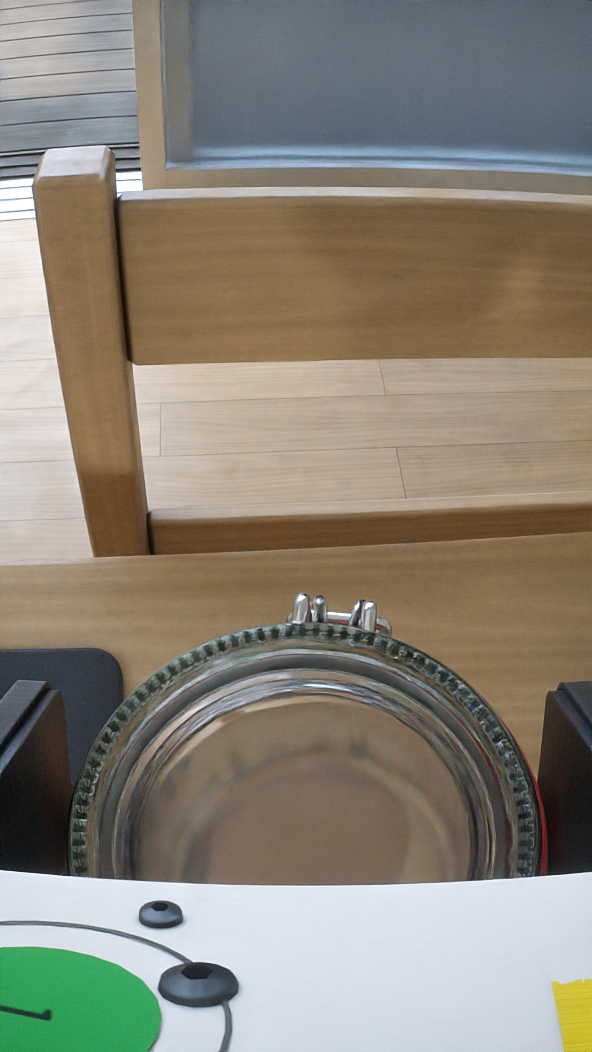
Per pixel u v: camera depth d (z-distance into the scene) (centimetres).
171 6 142.9
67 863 12.7
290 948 6.5
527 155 174.9
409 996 5.7
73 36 224.2
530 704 38.1
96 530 53.1
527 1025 5.2
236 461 139.6
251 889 7.7
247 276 42.6
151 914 6.9
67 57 216.3
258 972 6.1
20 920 6.7
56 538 129.4
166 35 147.5
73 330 42.7
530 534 58.6
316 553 42.3
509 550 42.9
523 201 41.2
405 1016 5.4
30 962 6.0
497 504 57.0
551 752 13.8
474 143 172.0
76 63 214.1
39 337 153.5
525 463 142.5
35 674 37.2
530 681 38.8
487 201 41.0
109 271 40.7
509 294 44.6
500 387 152.1
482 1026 5.2
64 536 129.7
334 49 153.1
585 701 13.3
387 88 160.7
